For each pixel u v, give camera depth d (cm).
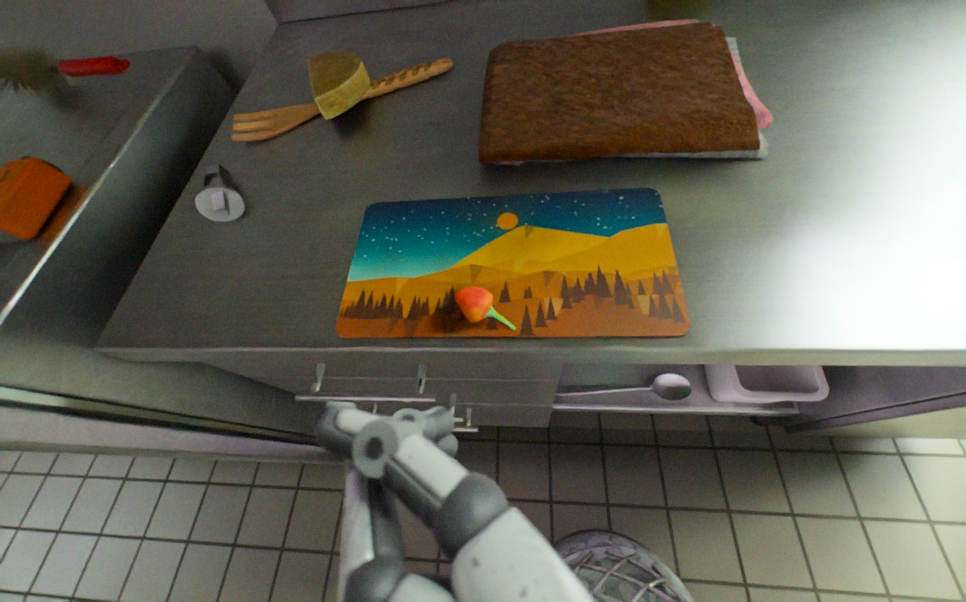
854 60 39.1
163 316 34.6
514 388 50.9
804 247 29.7
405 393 39.4
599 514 95.9
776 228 30.8
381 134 43.2
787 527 89.9
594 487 99.0
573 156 35.0
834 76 38.4
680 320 27.8
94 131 51.5
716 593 85.8
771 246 30.1
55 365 41.7
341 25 57.0
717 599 85.3
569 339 28.6
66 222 43.1
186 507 109.7
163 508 110.4
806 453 96.5
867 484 91.9
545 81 40.0
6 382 37.9
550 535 95.2
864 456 94.6
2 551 110.5
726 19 45.3
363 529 8.7
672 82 37.3
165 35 64.0
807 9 44.2
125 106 53.7
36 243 41.8
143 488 114.0
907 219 29.7
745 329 27.2
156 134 53.4
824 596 83.3
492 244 33.3
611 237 32.1
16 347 38.6
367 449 9.2
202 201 36.5
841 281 28.0
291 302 33.5
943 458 92.4
